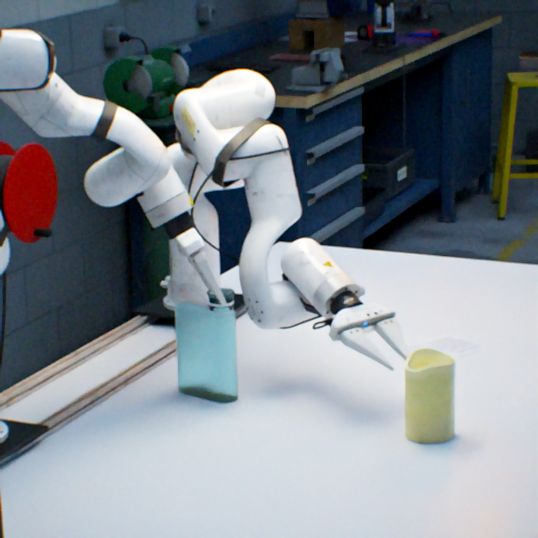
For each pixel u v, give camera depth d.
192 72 6.140
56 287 5.535
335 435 2.441
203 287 3.001
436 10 8.926
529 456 2.341
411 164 7.289
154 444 2.423
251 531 2.112
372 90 7.513
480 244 7.055
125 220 5.966
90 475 2.311
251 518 2.152
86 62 5.595
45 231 4.582
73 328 5.670
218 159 2.567
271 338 2.917
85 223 5.686
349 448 2.388
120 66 5.270
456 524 2.118
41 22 5.295
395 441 2.411
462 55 7.399
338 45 6.770
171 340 2.853
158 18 6.075
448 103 7.331
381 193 6.688
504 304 3.089
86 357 2.809
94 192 2.466
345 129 6.037
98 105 2.399
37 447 2.422
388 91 7.484
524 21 8.749
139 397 2.627
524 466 2.305
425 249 6.994
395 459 2.342
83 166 5.638
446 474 2.283
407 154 7.192
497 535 2.082
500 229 7.309
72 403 2.548
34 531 2.129
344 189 6.074
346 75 5.622
